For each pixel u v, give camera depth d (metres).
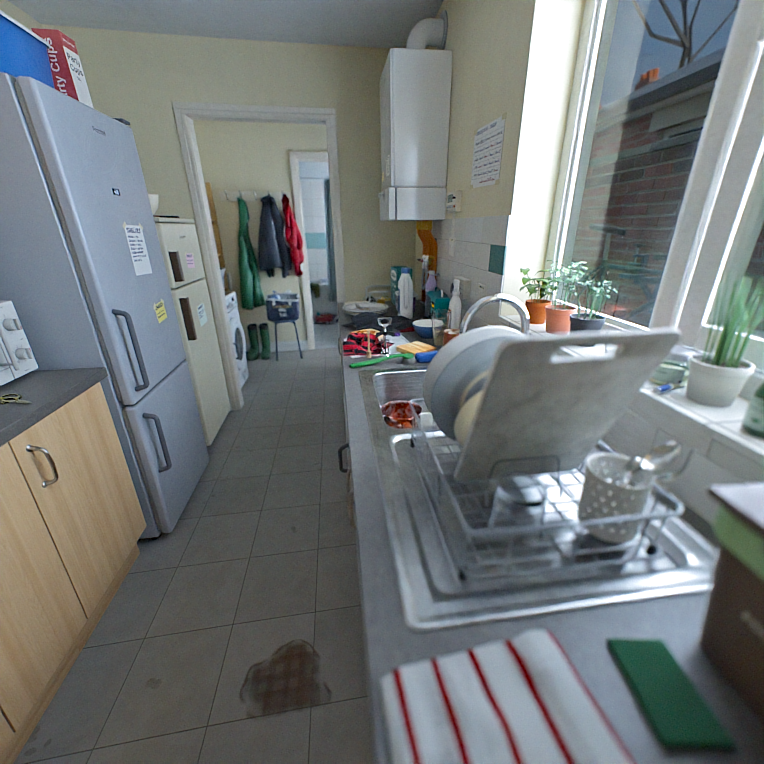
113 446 1.481
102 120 1.449
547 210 1.309
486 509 0.650
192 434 2.074
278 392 3.391
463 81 1.666
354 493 0.728
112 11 1.968
